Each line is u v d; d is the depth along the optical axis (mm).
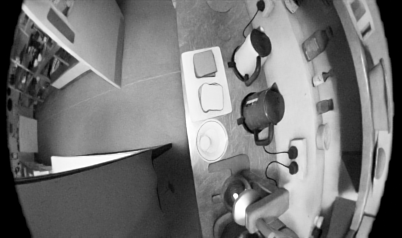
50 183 60
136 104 1523
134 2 1721
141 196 384
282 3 422
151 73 1585
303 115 421
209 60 656
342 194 199
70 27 502
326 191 306
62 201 78
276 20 500
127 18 1672
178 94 1575
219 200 585
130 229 262
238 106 675
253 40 487
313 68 392
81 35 668
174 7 1736
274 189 329
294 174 436
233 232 439
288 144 538
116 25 1356
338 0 88
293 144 464
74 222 89
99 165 227
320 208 315
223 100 662
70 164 552
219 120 659
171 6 1736
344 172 213
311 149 371
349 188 165
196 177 617
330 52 279
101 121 1453
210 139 638
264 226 218
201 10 737
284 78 532
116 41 1388
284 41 480
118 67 1463
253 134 662
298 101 448
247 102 613
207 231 580
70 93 1441
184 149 1502
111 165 252
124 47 1607
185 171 1470
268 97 459
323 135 308
